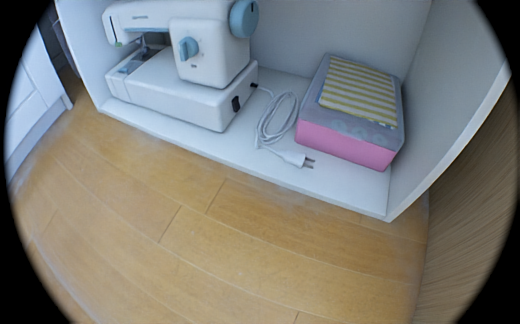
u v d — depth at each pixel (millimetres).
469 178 231
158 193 349
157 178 366
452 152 181
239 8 272
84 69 378
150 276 263
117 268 262
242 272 279
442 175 320
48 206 305
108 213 317
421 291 237
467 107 156
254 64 427
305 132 369
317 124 347
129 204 332
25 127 334
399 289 251
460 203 237
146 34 518
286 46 485
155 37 555
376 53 406
